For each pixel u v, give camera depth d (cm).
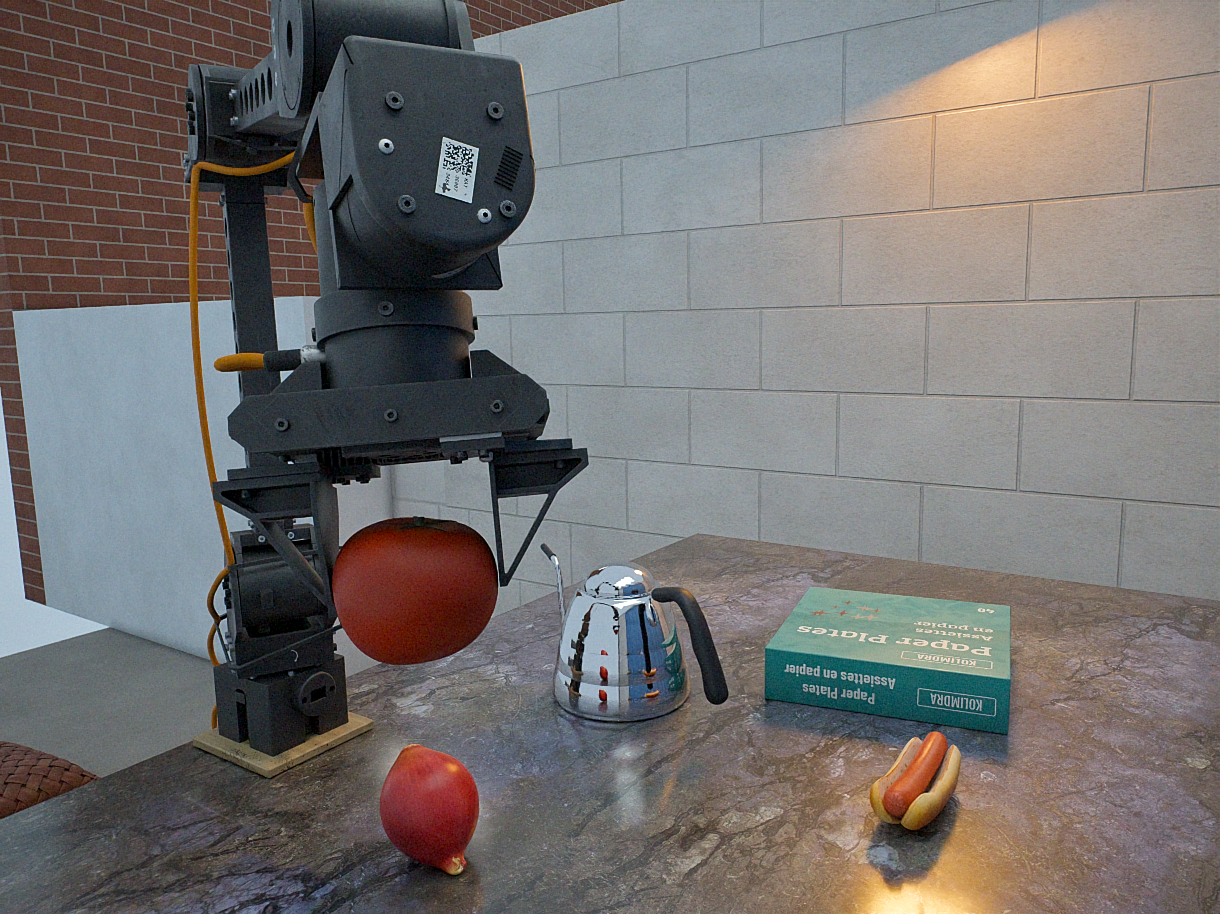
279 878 63.4
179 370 309.7
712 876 62.7
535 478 36.8
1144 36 168.4
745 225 218.1
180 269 431.3
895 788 66.0
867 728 85.0
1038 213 182.3
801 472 218.5
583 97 239.1
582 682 87.9
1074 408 183.3
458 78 29.8
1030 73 179.8
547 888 61.7
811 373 213.7
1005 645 90.6
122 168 405.8
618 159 235.6
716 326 226.1
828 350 210.7
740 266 220.3
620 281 240.2
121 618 355.7
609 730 85.6
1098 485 182.7
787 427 219.0
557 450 36.0
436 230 28.8
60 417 361.8
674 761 79.3
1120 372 177.9
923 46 190.2
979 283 190.3
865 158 200.1
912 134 193.8
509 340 264.5
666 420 238.0
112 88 399.9
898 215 197.7
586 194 242.6
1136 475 178.7
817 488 216.7
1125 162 172.8
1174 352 172.4
